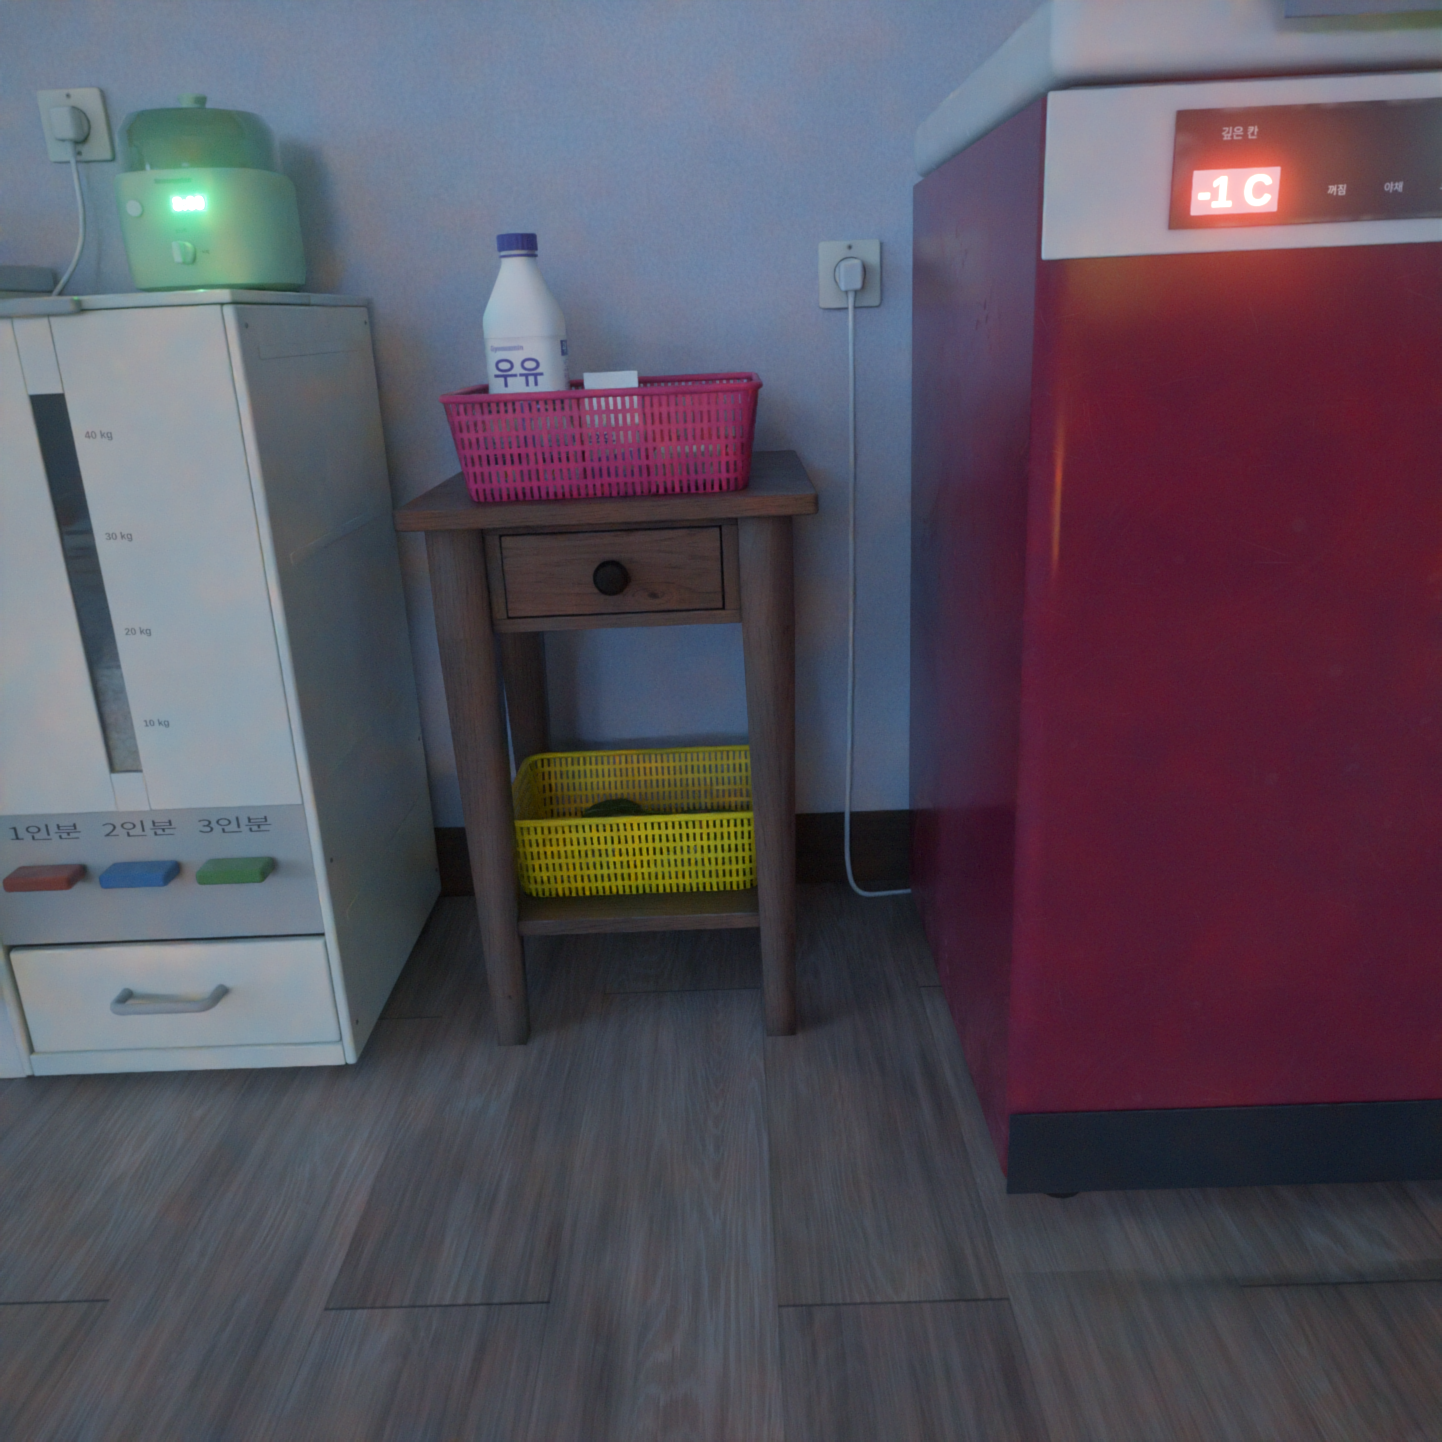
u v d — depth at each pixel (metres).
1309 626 0.887
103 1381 0.948
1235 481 0.854
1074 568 0.874
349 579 1.349
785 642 1.205
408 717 1.566
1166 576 0.875
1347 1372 0.906
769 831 1.275
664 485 1.195
